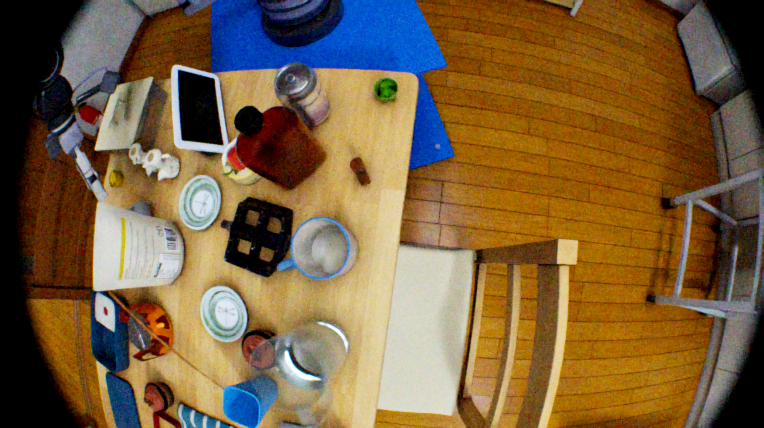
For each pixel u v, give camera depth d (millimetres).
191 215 552
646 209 1191
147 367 532
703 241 1147
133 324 488
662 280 1147
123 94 530
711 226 1151
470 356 802
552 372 411
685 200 1014
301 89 448
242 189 563
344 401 508
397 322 762
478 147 1263
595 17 1319
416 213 1246
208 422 499
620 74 1273
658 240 1170
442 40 1331
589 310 1160
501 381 583
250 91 587
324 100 517
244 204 529
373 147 558
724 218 960
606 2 1331
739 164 976
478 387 1152
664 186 1196
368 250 537
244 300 538
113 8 1138
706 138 1206
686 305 863
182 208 547
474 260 865
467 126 1276
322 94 502
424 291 768
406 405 735
